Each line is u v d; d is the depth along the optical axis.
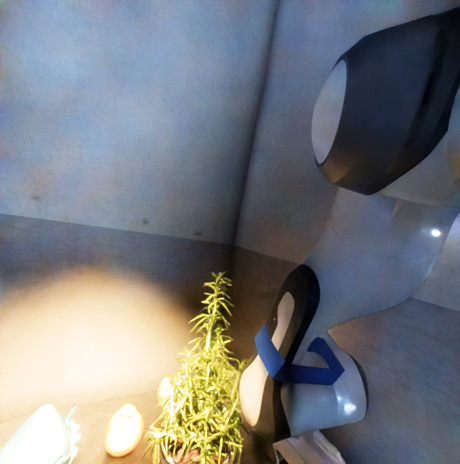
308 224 0.724
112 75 0.729
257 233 0.871
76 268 0.730
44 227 0.688
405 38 0.175
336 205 0.339
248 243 0.899
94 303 0.759
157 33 0.773
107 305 0.776
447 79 0.154
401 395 0.520
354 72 0.188
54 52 0.669
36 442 0.491
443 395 0.480
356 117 0.184
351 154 0.194
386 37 0.184
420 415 0.500
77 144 0.705
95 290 0.757
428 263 0.314
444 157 0.178
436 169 0.186
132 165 0.772
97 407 0.742
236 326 0.889
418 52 0.167
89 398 0.779
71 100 0.691
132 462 0.614
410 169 0.191
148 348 0.845
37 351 0.709
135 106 0.762
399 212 0.283
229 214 0.938
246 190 0.945
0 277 0.659
